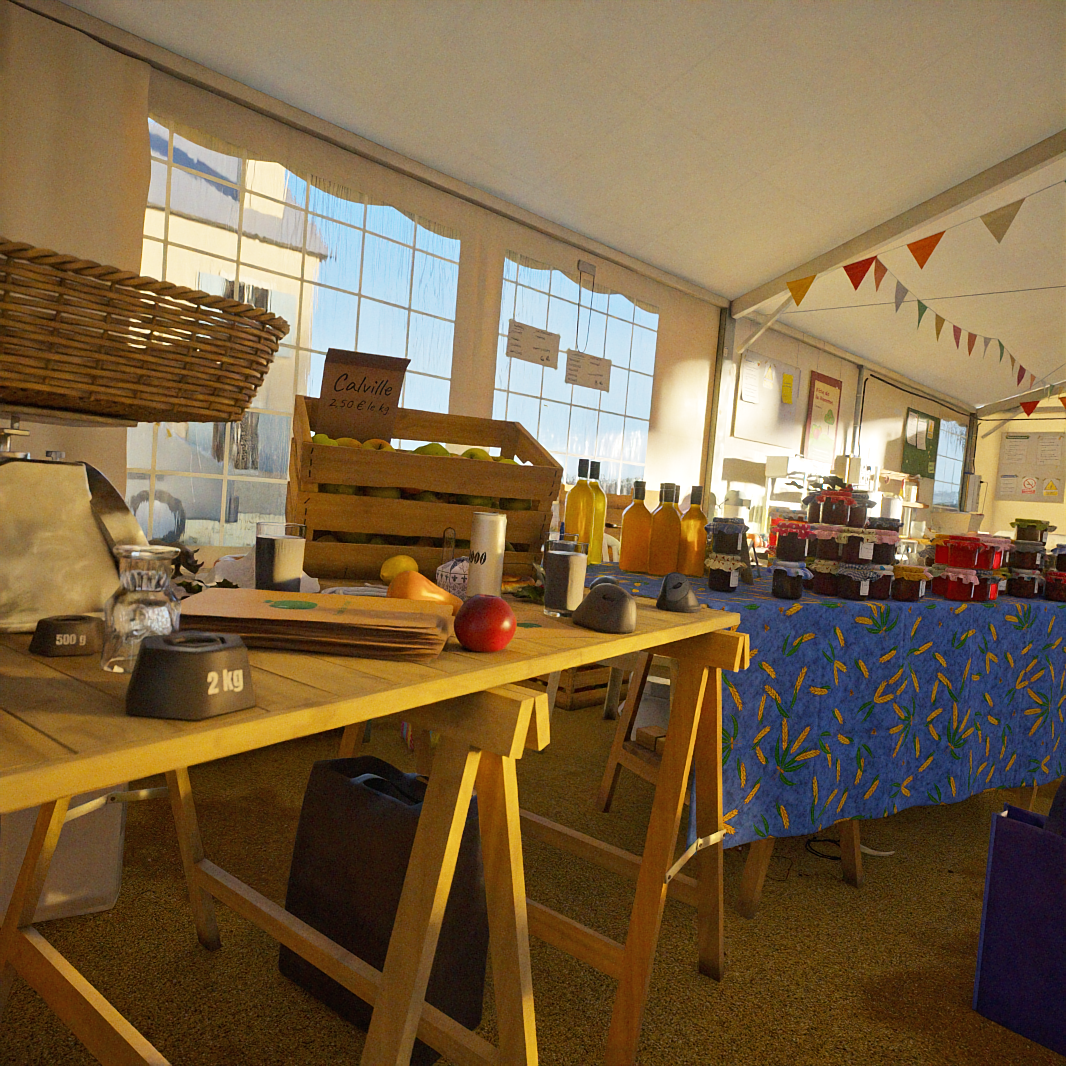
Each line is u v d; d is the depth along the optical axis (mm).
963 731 1939
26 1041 1211
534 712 788
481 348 3489
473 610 867
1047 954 1392
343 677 717
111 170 2385
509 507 1496
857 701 1752
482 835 887
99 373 625
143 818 1992
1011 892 1439
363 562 1422
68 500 806
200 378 688
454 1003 1267
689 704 1288
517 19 2484
